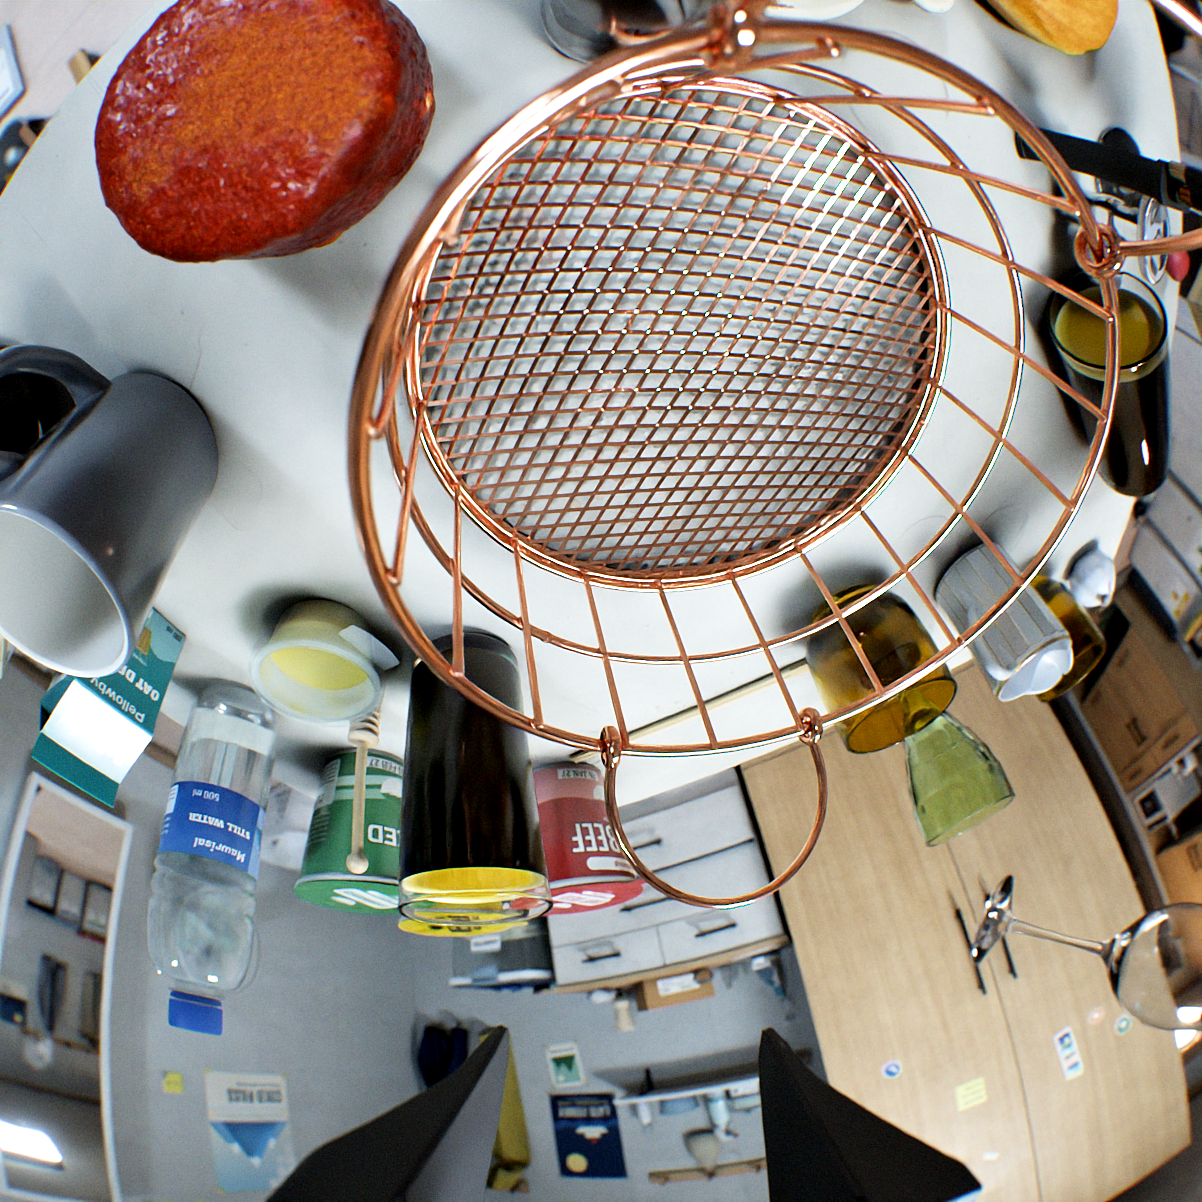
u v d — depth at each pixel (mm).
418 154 110
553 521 243
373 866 297
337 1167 50
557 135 122
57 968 729
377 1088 1595
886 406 214
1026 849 1021
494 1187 1256
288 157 75
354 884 287
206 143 64
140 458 129
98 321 124
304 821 1643
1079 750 2309
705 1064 1495
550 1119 1538
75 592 147
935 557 300
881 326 183
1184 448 1013
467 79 102
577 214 145
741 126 122
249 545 221
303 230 95
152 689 218
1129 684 1794
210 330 146
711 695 373
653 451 222
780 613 317
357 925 2082
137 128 53
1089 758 2196
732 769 1757
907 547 289
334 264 142
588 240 152
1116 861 837
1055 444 237
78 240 97
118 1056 781
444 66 97
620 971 1493
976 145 114
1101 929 765
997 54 76
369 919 2170
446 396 190
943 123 110
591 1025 1764
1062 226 133
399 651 292
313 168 80
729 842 1574
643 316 177
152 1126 702
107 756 190
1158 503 1275
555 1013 1851
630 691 353
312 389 175
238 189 77
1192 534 1107
